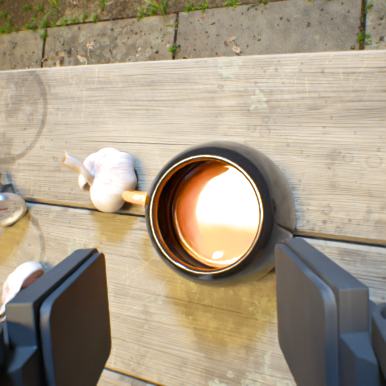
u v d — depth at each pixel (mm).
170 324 306
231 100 298
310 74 275
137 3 1255
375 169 254
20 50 1451
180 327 302
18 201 348
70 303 69
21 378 53
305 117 275
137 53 1239
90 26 1323
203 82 308
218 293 292
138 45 1240
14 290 322
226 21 1124
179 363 301
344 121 264
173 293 307
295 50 1039
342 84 266
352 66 264
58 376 62
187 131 311
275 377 271
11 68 1462
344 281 59
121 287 326
